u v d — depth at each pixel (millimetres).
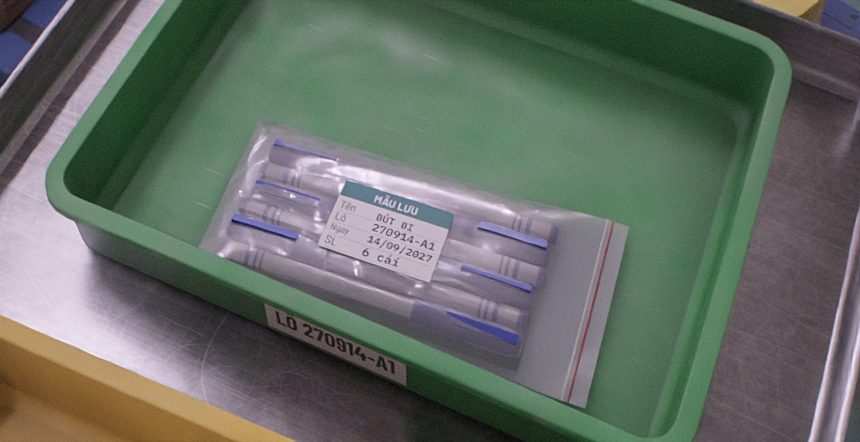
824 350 512
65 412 503
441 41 614
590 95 590
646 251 539
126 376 473
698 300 522
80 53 627
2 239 565
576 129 579
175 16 584
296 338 520
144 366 524
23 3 1681
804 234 546
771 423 495
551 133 578
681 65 584
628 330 517
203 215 561
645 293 527
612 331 517
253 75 607
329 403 510
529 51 608
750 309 525
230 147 582
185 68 606
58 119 604
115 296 544
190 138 587
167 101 597
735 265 488
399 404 508
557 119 582
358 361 506
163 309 539
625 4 576
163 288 545
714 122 578
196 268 499
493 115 585
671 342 513
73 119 604
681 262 535
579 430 451
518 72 600
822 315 522
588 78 596
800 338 516
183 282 531
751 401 501
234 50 617
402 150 576
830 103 588
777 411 498
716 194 555
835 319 520
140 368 524
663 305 523
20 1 1674
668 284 529
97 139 551
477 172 567
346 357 509
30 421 508
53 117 605
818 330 518
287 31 623
